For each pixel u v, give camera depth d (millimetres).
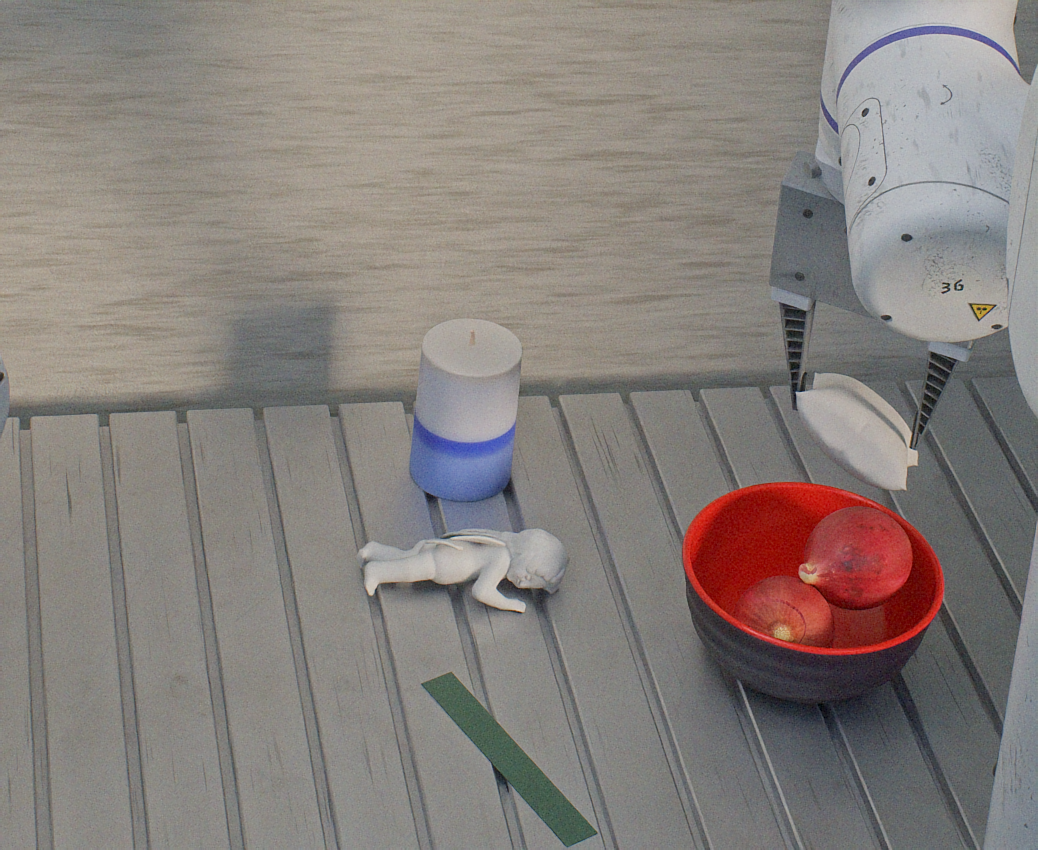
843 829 1666
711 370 2122
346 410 1991
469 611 1807
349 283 2002
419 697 1727
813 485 1845
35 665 1729
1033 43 2025
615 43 1943
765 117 2006
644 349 2096
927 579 1794
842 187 1482
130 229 1935
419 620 1793
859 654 1698
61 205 1912
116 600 1793
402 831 1621
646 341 2092
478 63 1926
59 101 1867
